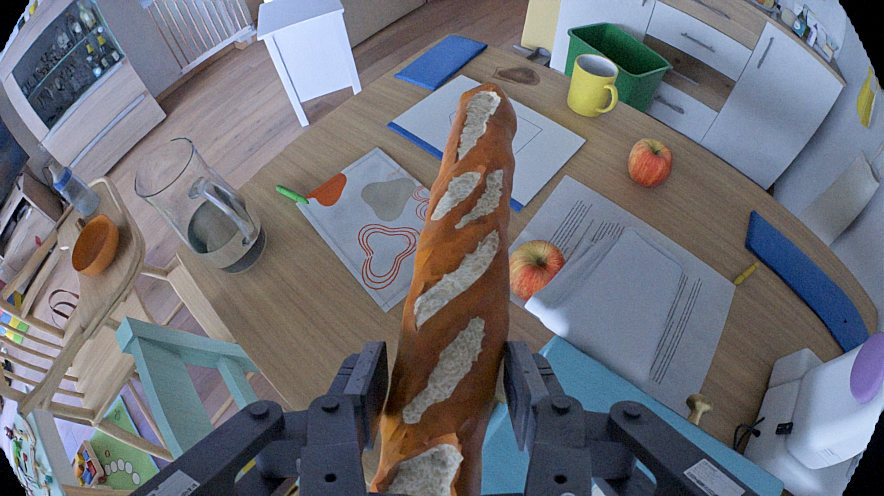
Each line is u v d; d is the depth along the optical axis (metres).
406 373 0.115
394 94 0.672
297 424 0.083
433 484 0.098
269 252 0.511
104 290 0.501
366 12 2.035
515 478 0.229
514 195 0.525
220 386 1.128
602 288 0.330
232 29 2.171
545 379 0.104
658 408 0.242
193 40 1.983
